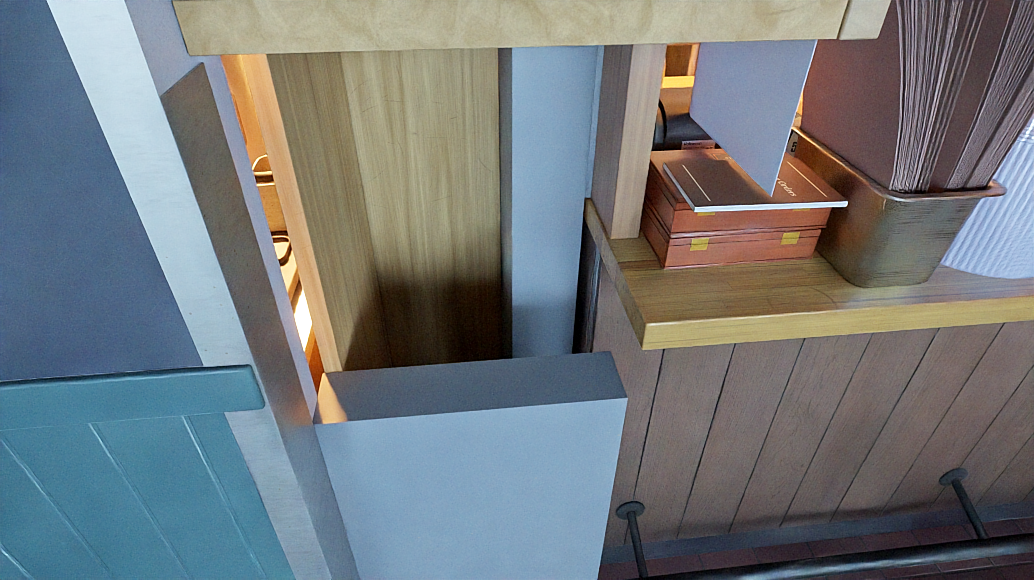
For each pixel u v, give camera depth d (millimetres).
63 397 566
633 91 757
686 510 1452
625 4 492
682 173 804
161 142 441
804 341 1143
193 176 469
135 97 420
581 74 875
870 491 1498
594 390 836
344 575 903
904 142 662
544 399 821
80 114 425
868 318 764
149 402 582
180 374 567
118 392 570
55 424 585
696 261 822
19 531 690
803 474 1417
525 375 860
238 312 544
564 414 829
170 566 766
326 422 786
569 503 961
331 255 847
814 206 740
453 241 1273
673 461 1325
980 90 641
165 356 563
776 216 790
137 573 767
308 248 740
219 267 509
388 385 843
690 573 1336
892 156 675
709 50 877
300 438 717
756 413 1257
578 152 949
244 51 480
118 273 504
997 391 1309
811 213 792
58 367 556
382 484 876
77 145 437
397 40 489
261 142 3438
